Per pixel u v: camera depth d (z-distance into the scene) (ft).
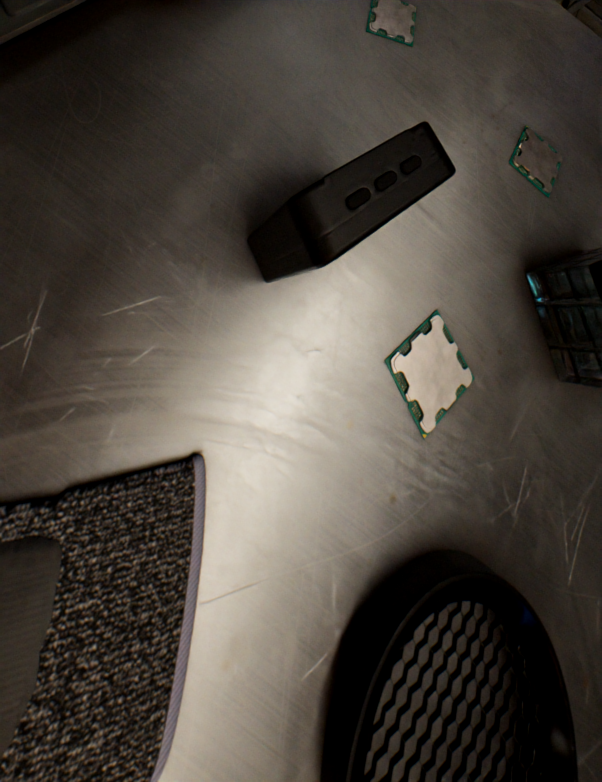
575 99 1.326
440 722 0.593
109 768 0.462
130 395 0.623
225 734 0.518
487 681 0.596
